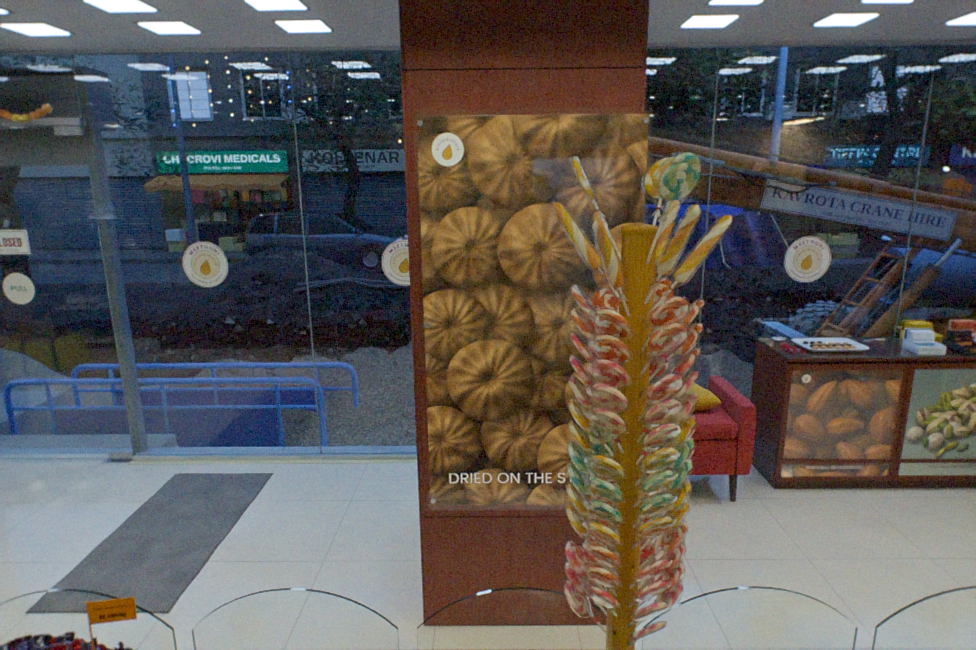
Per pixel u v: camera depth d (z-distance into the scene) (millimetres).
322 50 3630
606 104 2143
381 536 3315
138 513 3560
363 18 3005
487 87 2133
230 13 2894
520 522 2521
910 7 2904
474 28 2090
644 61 2110
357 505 3635
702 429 3460
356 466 4133
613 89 2132
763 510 3538
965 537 3254
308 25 3109
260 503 3669
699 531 3333
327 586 2910
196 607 2774
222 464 4182
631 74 2120
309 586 2911
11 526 3447
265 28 3181
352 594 2852
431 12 2079
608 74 2120
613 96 2137
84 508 3631
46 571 3043
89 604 1060
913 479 3716
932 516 3458
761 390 3903
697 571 2994
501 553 2555
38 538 3328
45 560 3132
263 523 3453
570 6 2072
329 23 3094
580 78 2124
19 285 3983
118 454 4245
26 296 4000
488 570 2574
